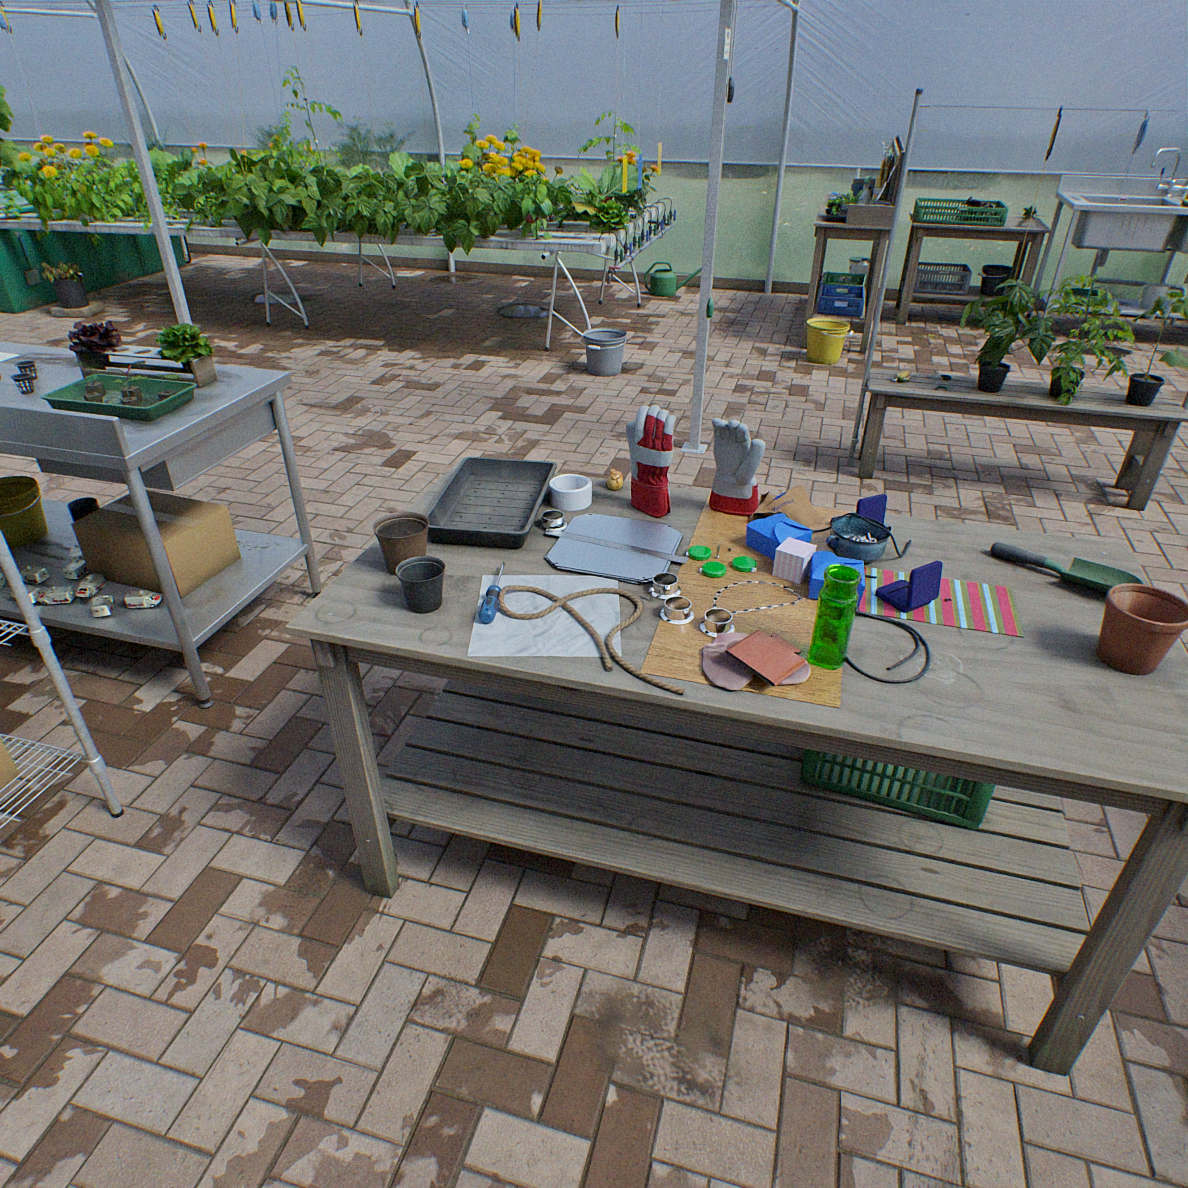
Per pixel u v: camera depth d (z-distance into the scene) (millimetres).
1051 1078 1635
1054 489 3909
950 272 6178
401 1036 1700
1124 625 1390
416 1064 1652
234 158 5785
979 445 4353
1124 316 6595
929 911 1666
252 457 4189
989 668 1442
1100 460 4197
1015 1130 1556
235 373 2629
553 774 1985
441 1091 1613
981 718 1332
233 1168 1496
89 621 2531
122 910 1950
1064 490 3900
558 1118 1569
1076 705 1360
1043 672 1434
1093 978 1478
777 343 5927
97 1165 1499
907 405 3772
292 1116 1569
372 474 4015
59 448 2116
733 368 5439
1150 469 3618
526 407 4812
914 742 1286
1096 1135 1548
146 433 2203
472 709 2179
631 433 1894
